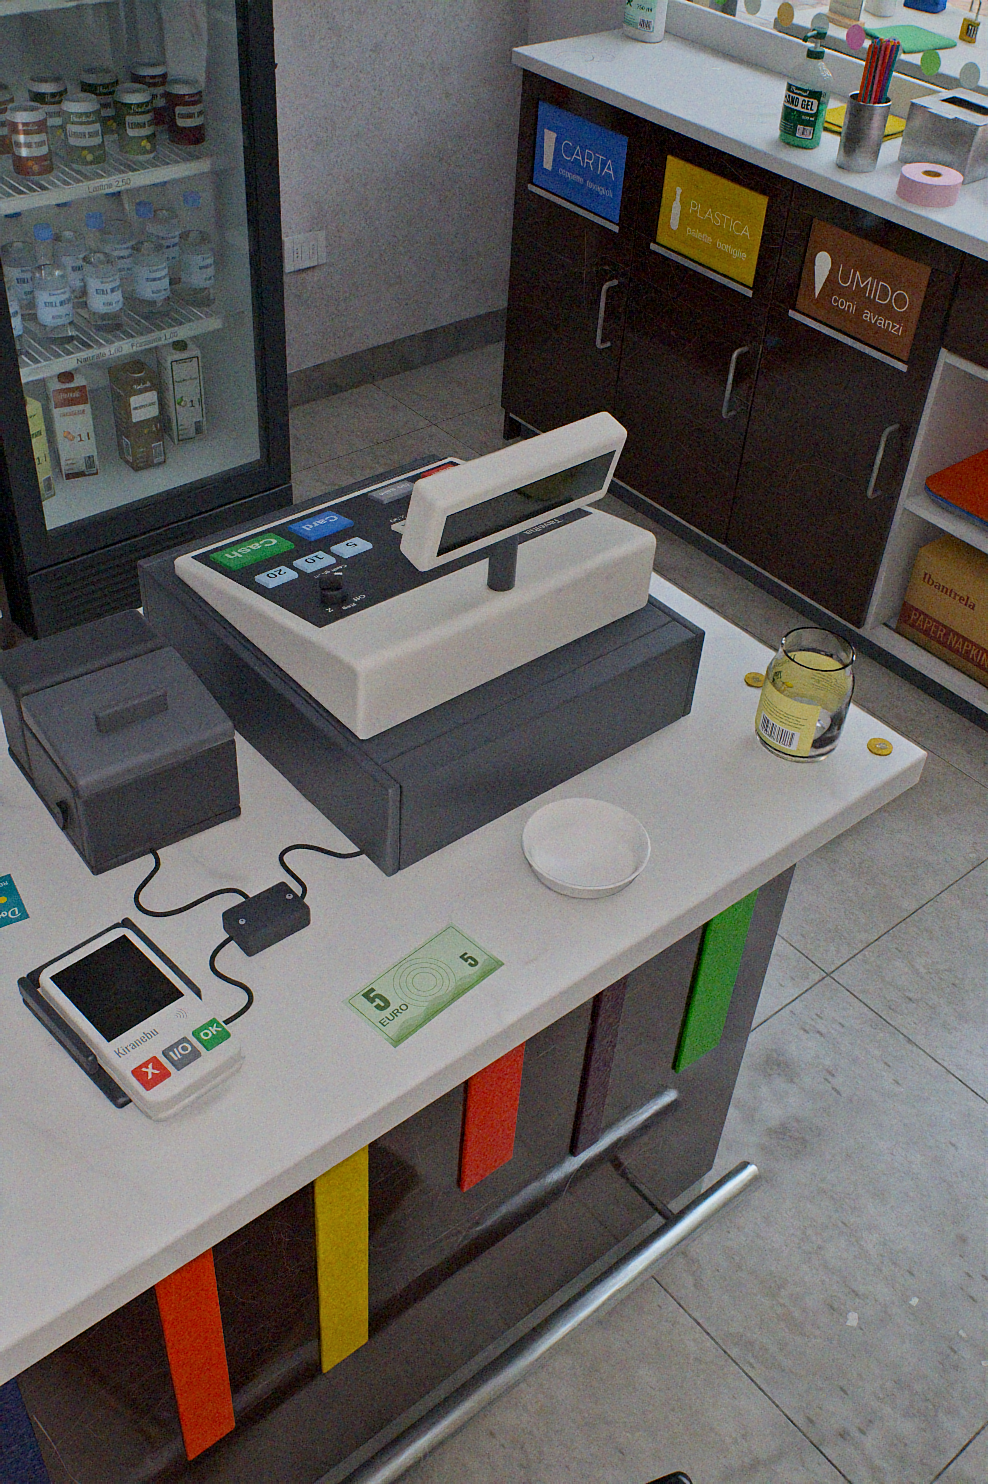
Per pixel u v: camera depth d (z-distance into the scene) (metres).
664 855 1.242
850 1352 1.876
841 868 2.548
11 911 1.149
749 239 2.763
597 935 1.168
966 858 2.586
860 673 2.982
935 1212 2.040
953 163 2.547
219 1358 1.298
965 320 2.468
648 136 2.852
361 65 3.285
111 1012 1.031
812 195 2.609
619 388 3.200
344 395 3.753
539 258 3.235
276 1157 0.997
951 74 3.135
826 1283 1.948
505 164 3.718
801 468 2.882
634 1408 1.804
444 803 1.187
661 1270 1.948
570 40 3.086
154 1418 1.291
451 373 3.882
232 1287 1.256
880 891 2.511
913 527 2.824
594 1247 1.820
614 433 1.163
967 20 3.321
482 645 1.207
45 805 1.228
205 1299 1.223
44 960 1.115
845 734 1.380
